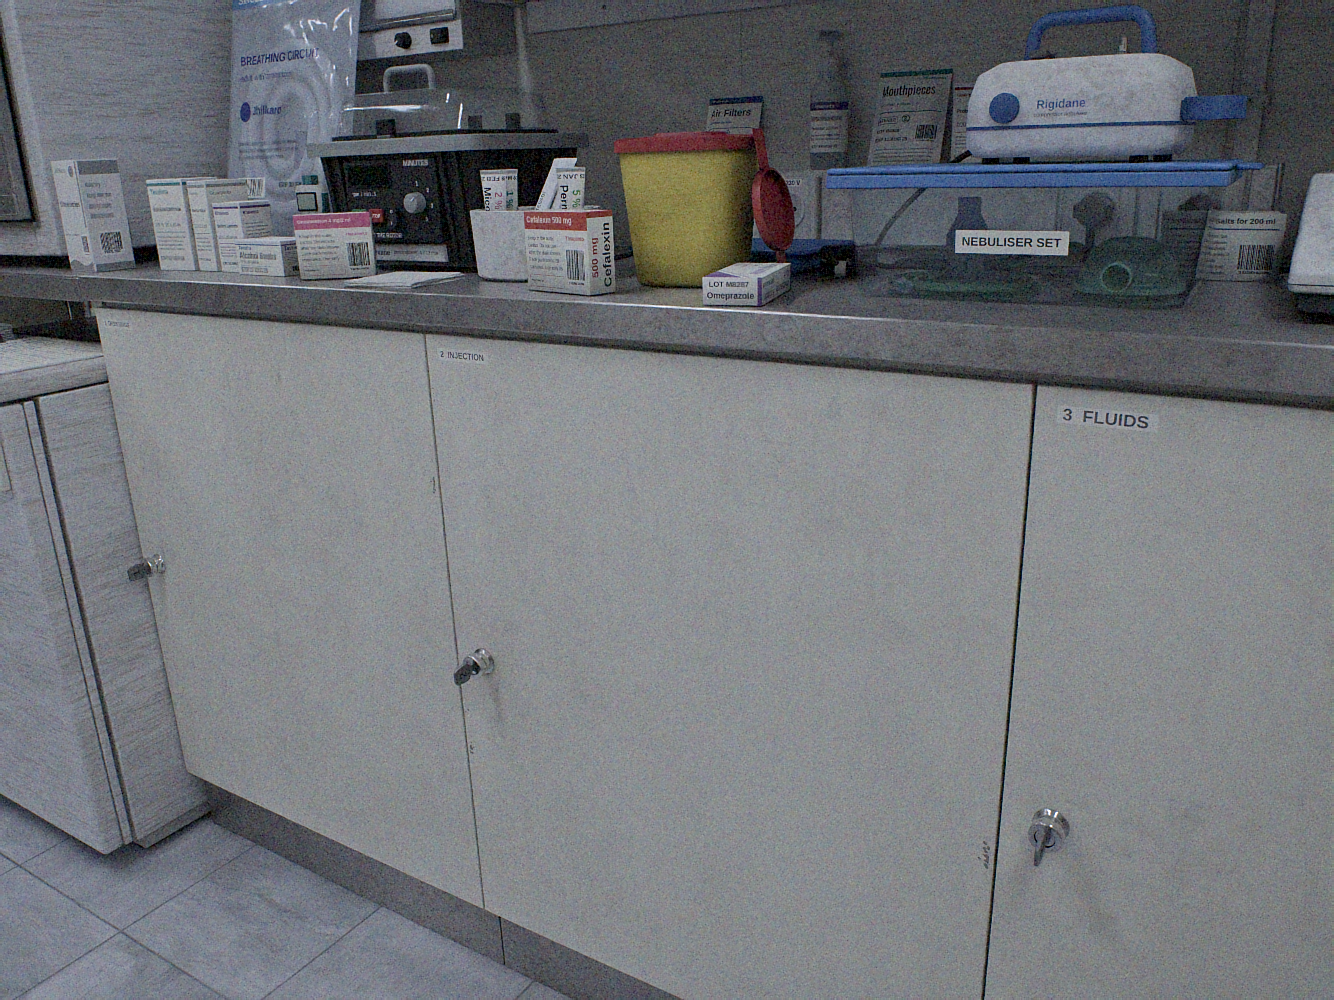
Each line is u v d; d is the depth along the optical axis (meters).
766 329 0.927
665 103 1.520
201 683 1.656
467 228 1.281
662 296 1.039
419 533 1.273
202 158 1.767
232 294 1.315
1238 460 0.765
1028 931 0.972
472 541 1.227
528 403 1.120
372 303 1.184
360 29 1.620
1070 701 0.887
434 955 1.504
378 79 1.799
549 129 1.379
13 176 1.559
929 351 0.853
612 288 1.074
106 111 1.617
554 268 1.081
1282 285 0.994
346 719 1.467
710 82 1.473
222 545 1.512
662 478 1.053
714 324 0.954
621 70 1.543
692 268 1.080
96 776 1.634
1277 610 0.779
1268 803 0.822
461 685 1.312
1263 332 0.753
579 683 1.198
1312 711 0.785
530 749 1.275
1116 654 0.855
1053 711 0.898
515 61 1.638
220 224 1.427
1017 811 0.944
